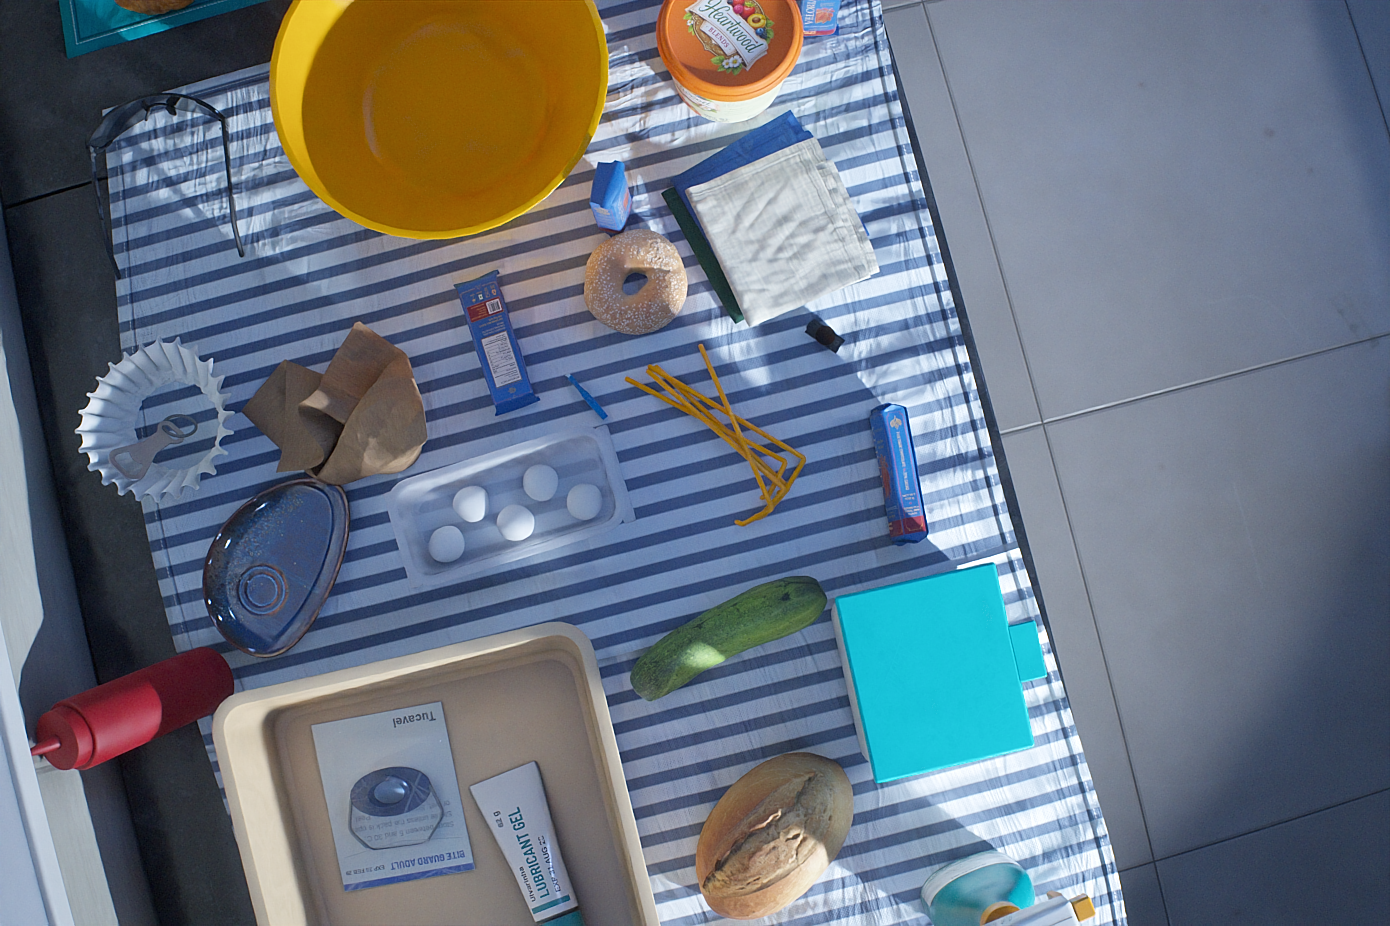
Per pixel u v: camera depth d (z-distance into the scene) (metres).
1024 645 1.276
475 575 1.391
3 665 1.043
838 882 1.369
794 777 1.312
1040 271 2.267
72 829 1.247
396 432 1.323
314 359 1.407
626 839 1.265
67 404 1.405
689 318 1.410
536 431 1.402
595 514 1.372
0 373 1.338
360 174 1.380
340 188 1.337
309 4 1.337
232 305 1.411
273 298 1.412
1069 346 2.258
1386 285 2.266
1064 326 2.260
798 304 1.397
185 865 1.371
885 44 1.432
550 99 1.415
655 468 1.399
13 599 1.252
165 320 1.411
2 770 1.012
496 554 1.384
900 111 1.426
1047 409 2.250
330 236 1.417
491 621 1.388
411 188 1.412
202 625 1.388
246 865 1.262
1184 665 2.220
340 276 1.413
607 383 1.405
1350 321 2.261
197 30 1.435
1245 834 2.199
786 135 1.420
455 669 1.362
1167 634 2.224
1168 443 2.246
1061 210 2.274
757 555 1.393
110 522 1.397
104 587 1.392
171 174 1.422
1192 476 2.242
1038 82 2.290
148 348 1.343
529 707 1.378
